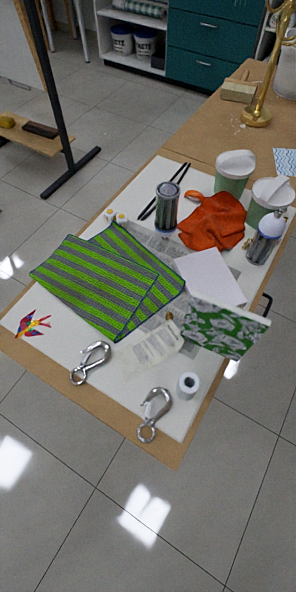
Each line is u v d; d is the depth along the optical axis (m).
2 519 1.185
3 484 1.245
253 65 1.452
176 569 1.110
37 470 1.272
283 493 1.231
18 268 1.804
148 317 0.751
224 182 0.892
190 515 1.194
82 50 3.331
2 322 0.747
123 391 0.663
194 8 2.312
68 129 2.540
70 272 0.817
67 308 0.767
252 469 1.275
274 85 1.308
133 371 0.685
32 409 1.397
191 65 2.641
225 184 0.896
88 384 0.671
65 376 0.680
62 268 0.824
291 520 1.185
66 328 0.739
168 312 0.748
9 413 1.388
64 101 2.773
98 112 2.676
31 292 0.791
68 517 1.189
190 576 1.100
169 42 2.592
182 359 0.700
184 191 0.987
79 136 2.488
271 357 1.526
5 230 1.958
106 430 1.353
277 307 1.672
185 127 1.177
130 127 2.554
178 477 1.260
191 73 2.693
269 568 1.111
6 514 1.193
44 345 0.717
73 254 0.848
